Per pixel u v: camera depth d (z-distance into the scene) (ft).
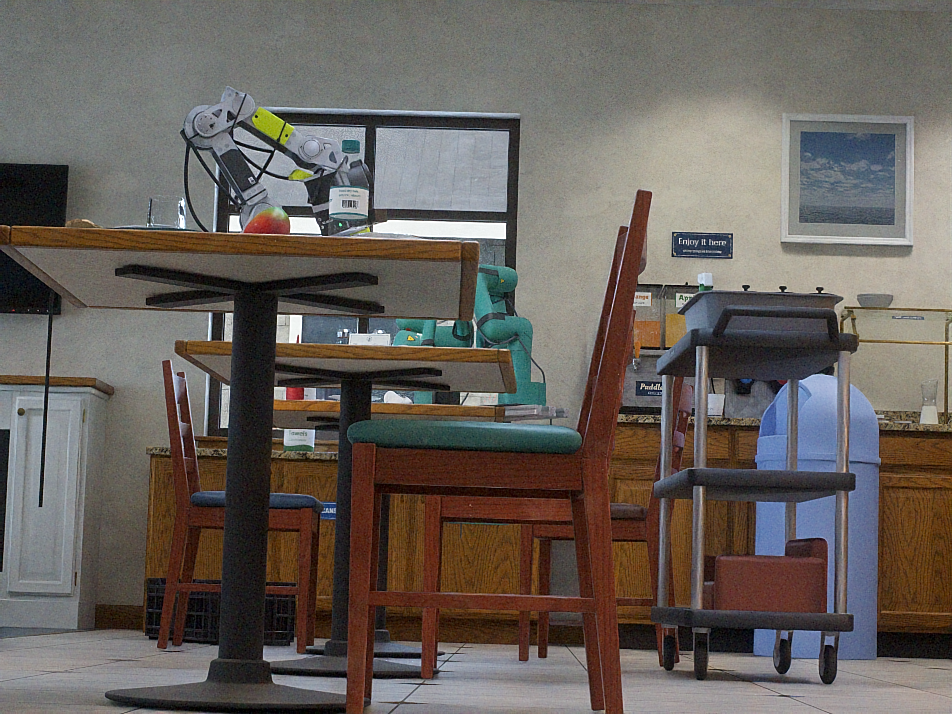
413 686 15.066
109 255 11.232
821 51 30.252
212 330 30.377
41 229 10.960
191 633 23.789
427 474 11.428
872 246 29.931
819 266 29.917
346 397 16.960
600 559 11.410
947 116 30.109
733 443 27.674
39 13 30.569
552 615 29.471
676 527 27.511
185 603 22.327
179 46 30.469
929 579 27.365
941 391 29.687
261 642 11.940
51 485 28.572
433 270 11.393
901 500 27.484
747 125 30.159
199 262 11.377
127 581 29.653
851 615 17.693
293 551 27.858
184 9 30.527
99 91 30.424
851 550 25.823
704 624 17.624
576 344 29.874
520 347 22.064
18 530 28.513
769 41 30.284
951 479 27.496
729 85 30.228
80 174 30.298
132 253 11.138
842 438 17.883
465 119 30.630
